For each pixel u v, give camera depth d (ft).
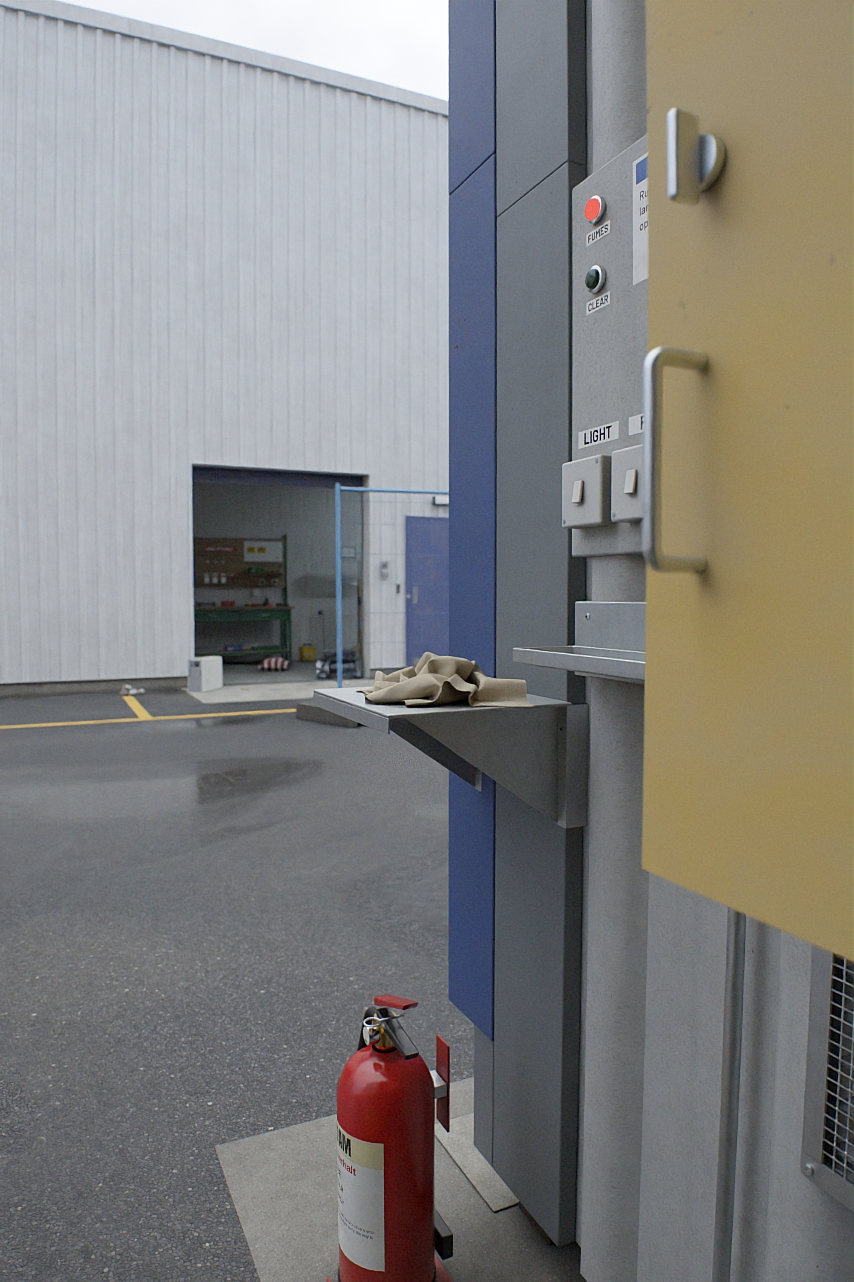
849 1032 2.529
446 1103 4.074
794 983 2.673
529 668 4.096
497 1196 4.707
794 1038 2.674
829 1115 2.539
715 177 1.402
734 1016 2.889
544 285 3.889
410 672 3.959
